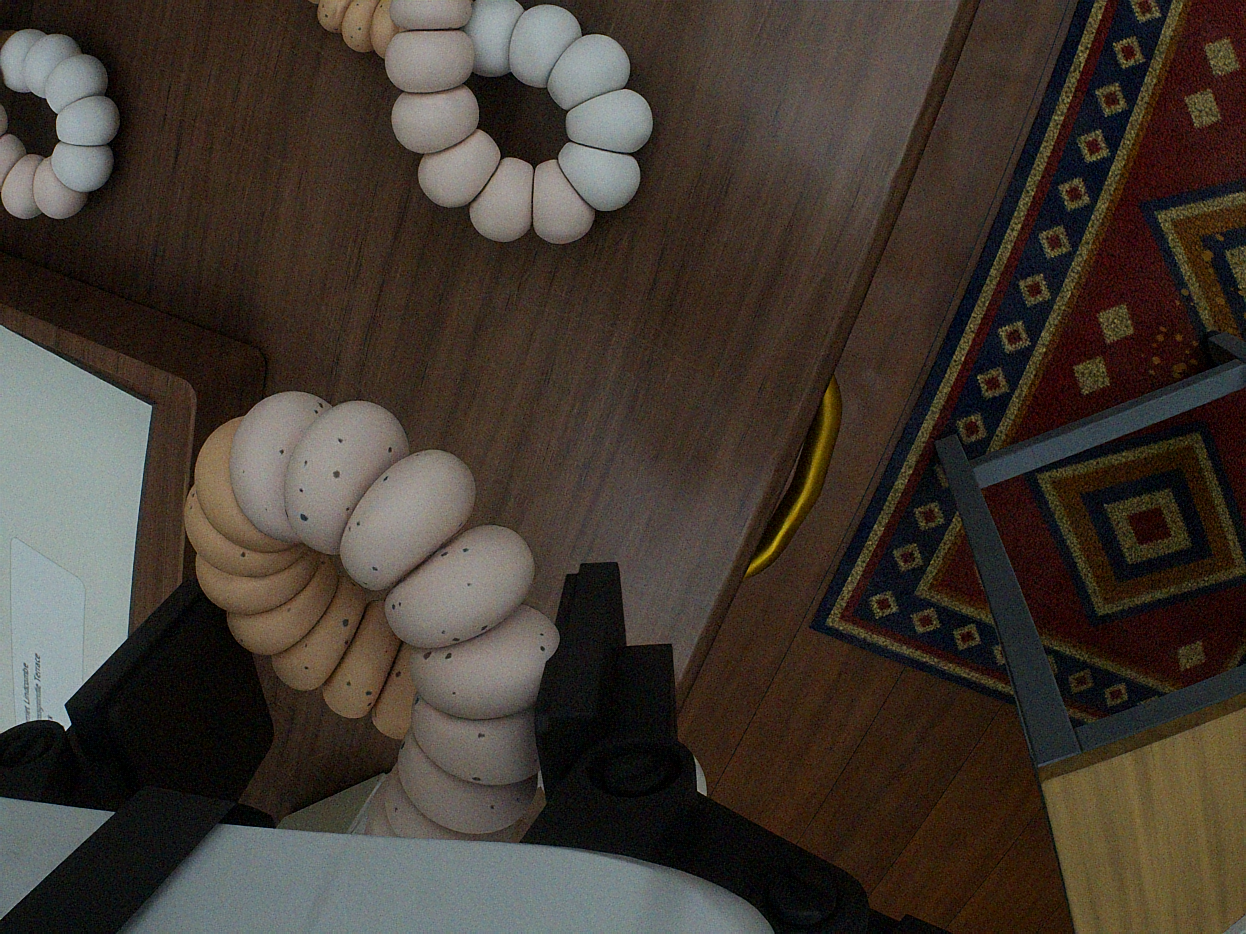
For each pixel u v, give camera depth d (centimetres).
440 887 5.5
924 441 104.1
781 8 20.9
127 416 27.6
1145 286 92.9
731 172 22.6
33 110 25.6
